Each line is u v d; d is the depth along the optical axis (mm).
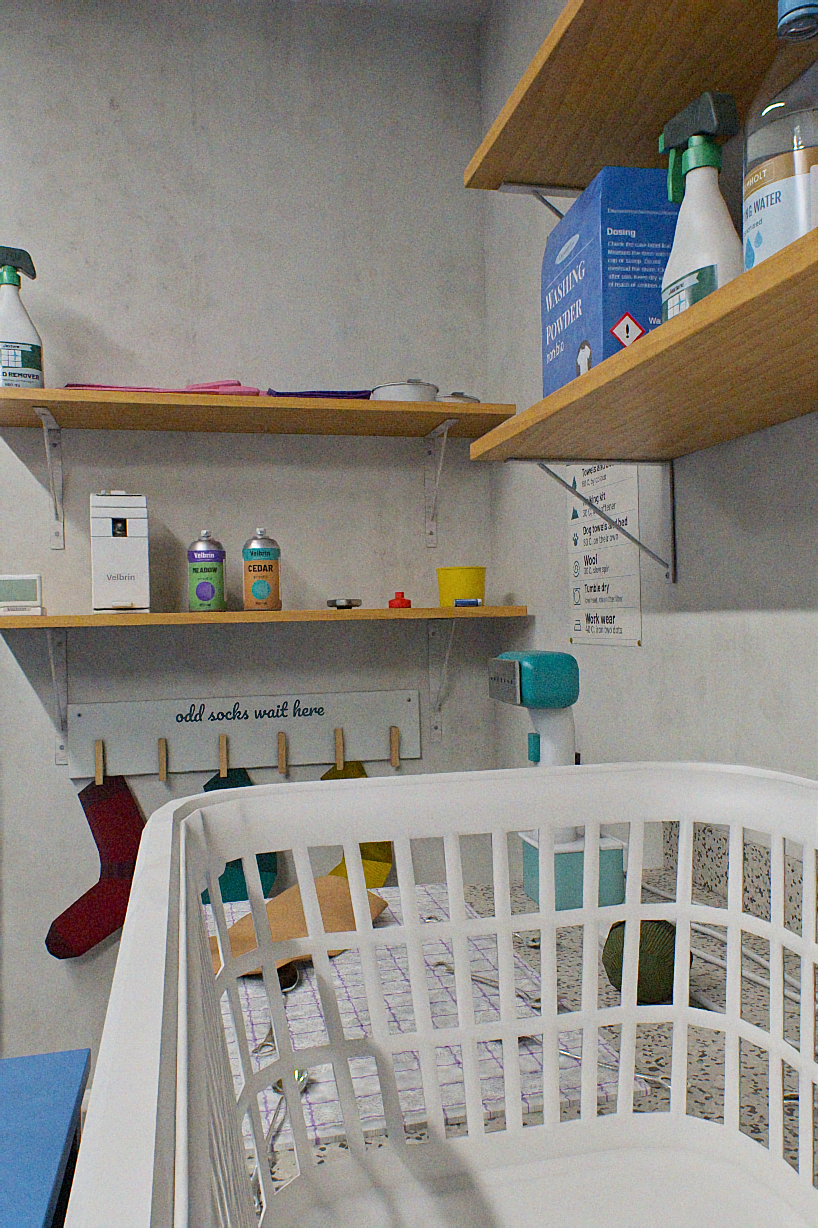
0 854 1685
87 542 1721
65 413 1593
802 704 955
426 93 1870
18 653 1693
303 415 1644
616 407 876
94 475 1724
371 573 1838
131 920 326
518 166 1102
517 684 1015
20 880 1692
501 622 1842
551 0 1543
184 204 1764
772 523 996
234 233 1784
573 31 856
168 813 491
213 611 1643
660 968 760
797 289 569
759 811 573
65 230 1717
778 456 984
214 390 1596
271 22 1803
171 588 1753
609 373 778
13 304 1557
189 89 1768
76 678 1715
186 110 1766
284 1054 527
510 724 1805
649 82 940
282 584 1799
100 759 1692
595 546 1414
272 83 1802
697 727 1149
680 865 596
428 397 1667
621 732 1348
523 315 1690
